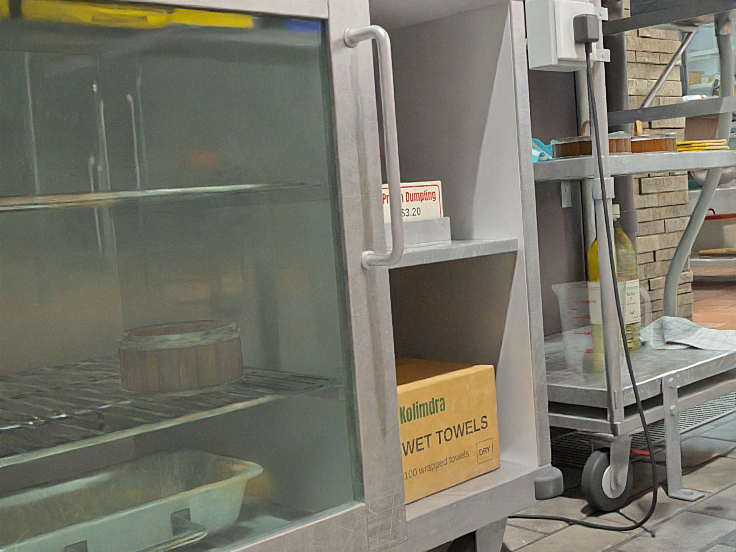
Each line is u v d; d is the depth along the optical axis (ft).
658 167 5.241
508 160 3.967
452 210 4.216
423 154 4.305
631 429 5.065
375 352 3.272
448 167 4.207
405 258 3.541
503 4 3.903
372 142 3.258
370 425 3.258
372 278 3.261
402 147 4.394
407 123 4.356
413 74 4.298
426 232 3.848
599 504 5.066
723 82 6.891
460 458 3.862
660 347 6.111
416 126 4.318
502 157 3.988
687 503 5.195
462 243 3.847
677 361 5.641
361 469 3.247
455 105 4.141
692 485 5.484
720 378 5.880
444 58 4.158
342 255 3.202
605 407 5.039
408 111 4.344
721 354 5.756
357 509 3.221
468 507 3.719
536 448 4.020
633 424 5.077
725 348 5.920
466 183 4.143
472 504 3.734
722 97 6.449
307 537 3.078
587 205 7.221
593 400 5.087
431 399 3.742
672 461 5.314
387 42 3.072
